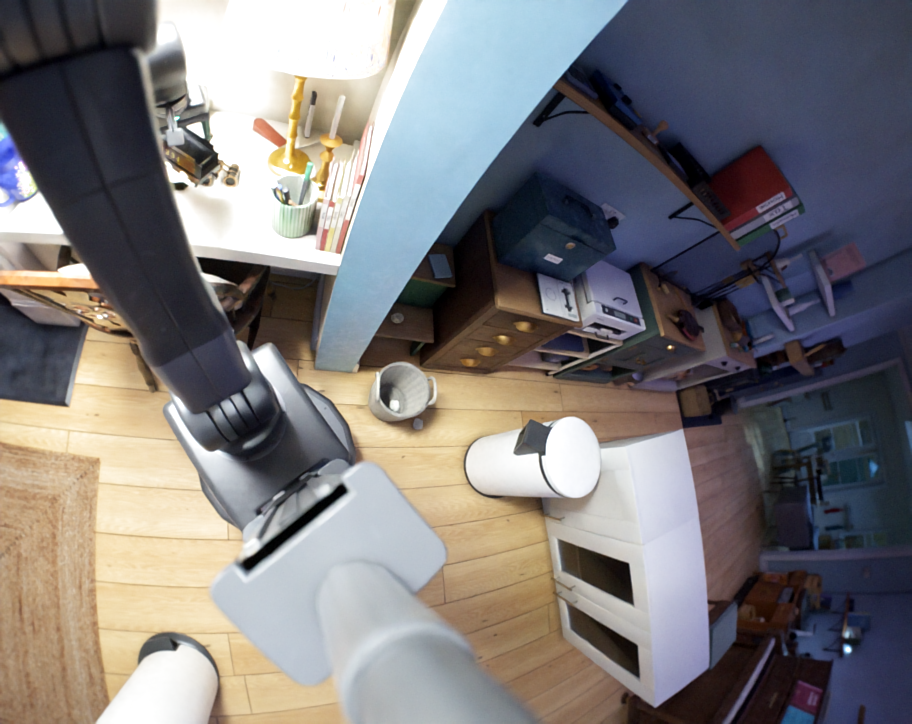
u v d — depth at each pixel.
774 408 5.539
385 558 0.186
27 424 0.651
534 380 1.956
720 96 0.624
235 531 1.002
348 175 0.544
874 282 1.296
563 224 0.893
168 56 0.206
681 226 1.224
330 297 0.827
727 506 2.994
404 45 0.421
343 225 0.598
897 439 3.586
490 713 0.052
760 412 4.691
